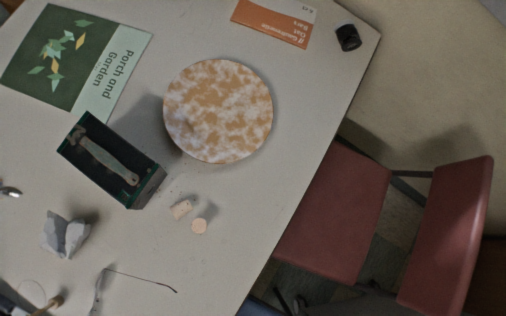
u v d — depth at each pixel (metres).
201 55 0.529
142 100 0.495
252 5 0.562
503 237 1.138
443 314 0.459
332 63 0.577
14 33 0.470
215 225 0.480
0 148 0.432
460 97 0.667
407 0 0.529
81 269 0.427
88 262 0.431
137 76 0.501
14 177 0.429
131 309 0.430
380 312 0.939
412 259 0.626
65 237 0.406
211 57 0.532
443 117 0.774
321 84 0.562
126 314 0.427
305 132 0.538
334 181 0.821
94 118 0.376
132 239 0.452
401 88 0.785
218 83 0.517
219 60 0.512
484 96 0.608
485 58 0.521
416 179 1.200
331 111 0.555
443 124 0.800
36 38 0.472
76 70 0.477
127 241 0.450
